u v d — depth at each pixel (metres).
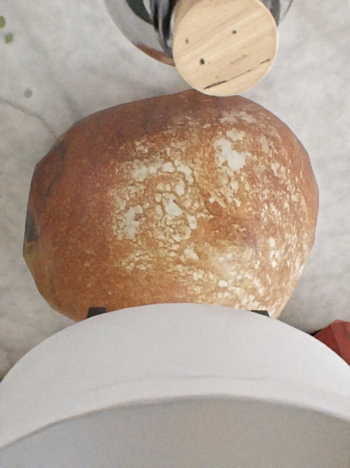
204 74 0.087
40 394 0.088
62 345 0.101
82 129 0.187
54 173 0.184
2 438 0.060
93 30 0.183
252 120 0.179
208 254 0.168
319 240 0.247
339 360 0.106
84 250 0.175
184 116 0.177
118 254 0.171
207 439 0.051
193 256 0.168
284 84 0.199
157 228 0.167
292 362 0.093
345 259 0.255
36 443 0.056
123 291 0.174
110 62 0.190
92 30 0.183
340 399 0.061
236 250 0.169
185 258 0.168
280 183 0.176
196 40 0.083
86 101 0.199
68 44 0.186
